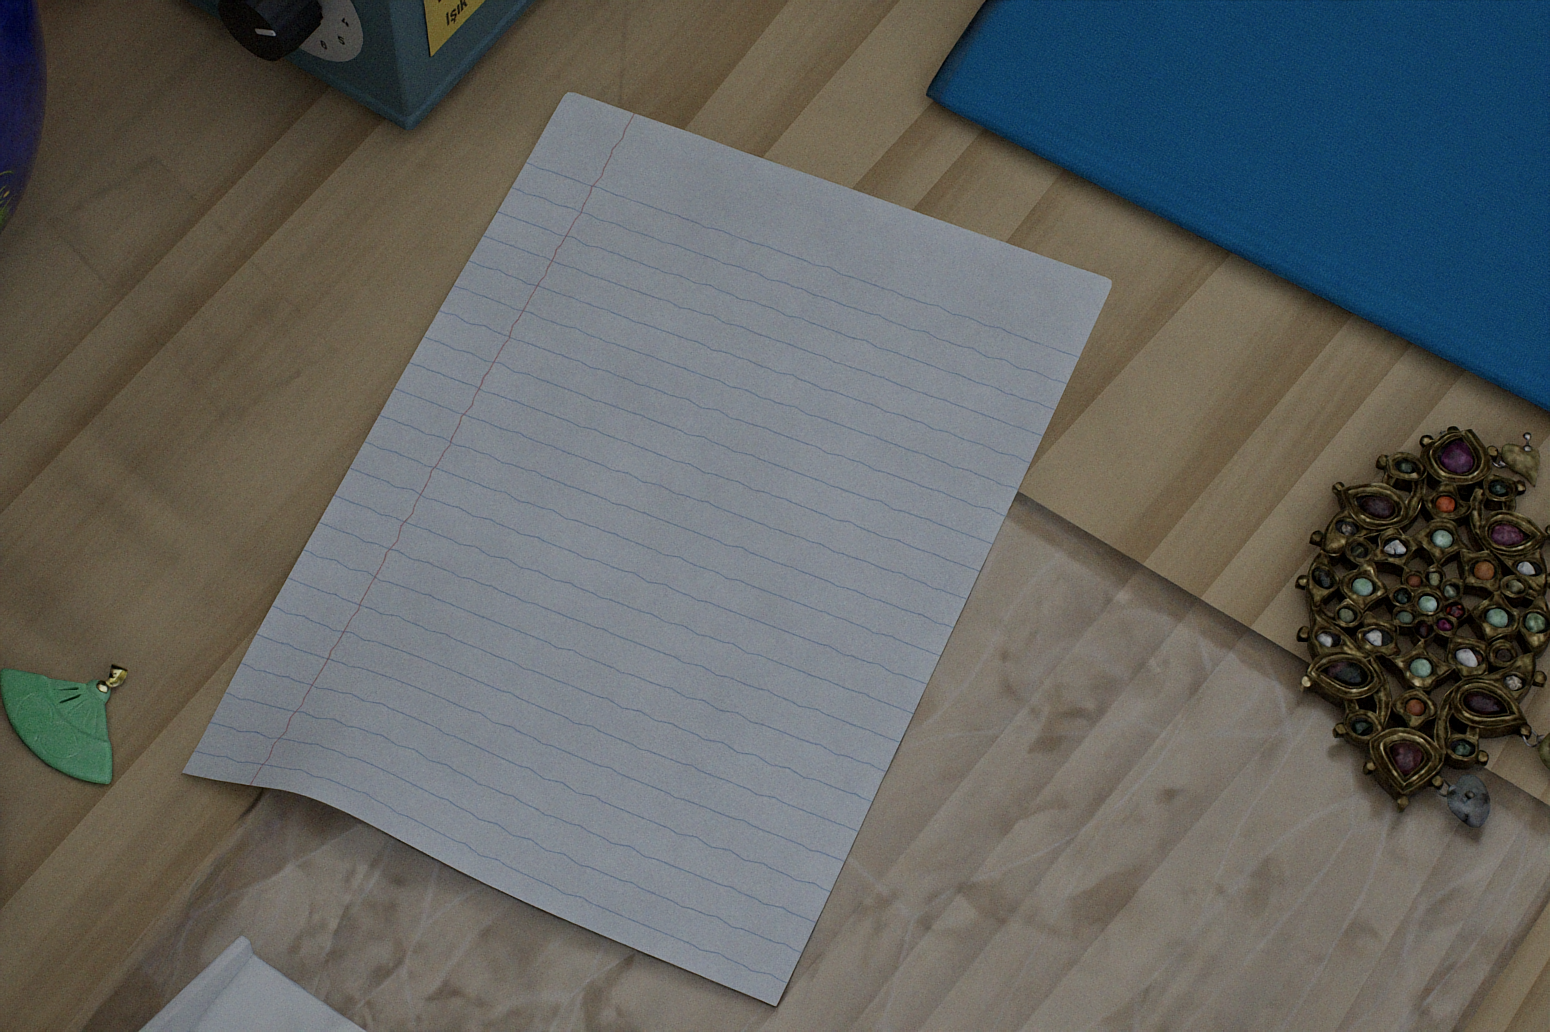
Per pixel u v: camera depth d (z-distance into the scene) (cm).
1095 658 86.6
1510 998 82.2
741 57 95.7
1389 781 84.1
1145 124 93.2
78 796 84.8
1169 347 91.1
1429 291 90.7
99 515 88.6
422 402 90.1
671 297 91.7
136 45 95.9
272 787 83.7
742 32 96.1
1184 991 82.3
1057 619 87.1
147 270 92.3
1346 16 93.9
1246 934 83.0
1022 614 87.2
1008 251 92.5
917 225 92.9
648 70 95.4
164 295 91.9
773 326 91.3
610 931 82.6
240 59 95.6
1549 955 82.7
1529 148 92.3
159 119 94.7
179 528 88.4
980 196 93.4
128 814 84.5
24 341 91.2
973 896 83.5
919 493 88.8
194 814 84.5
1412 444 89.6
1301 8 94.0
